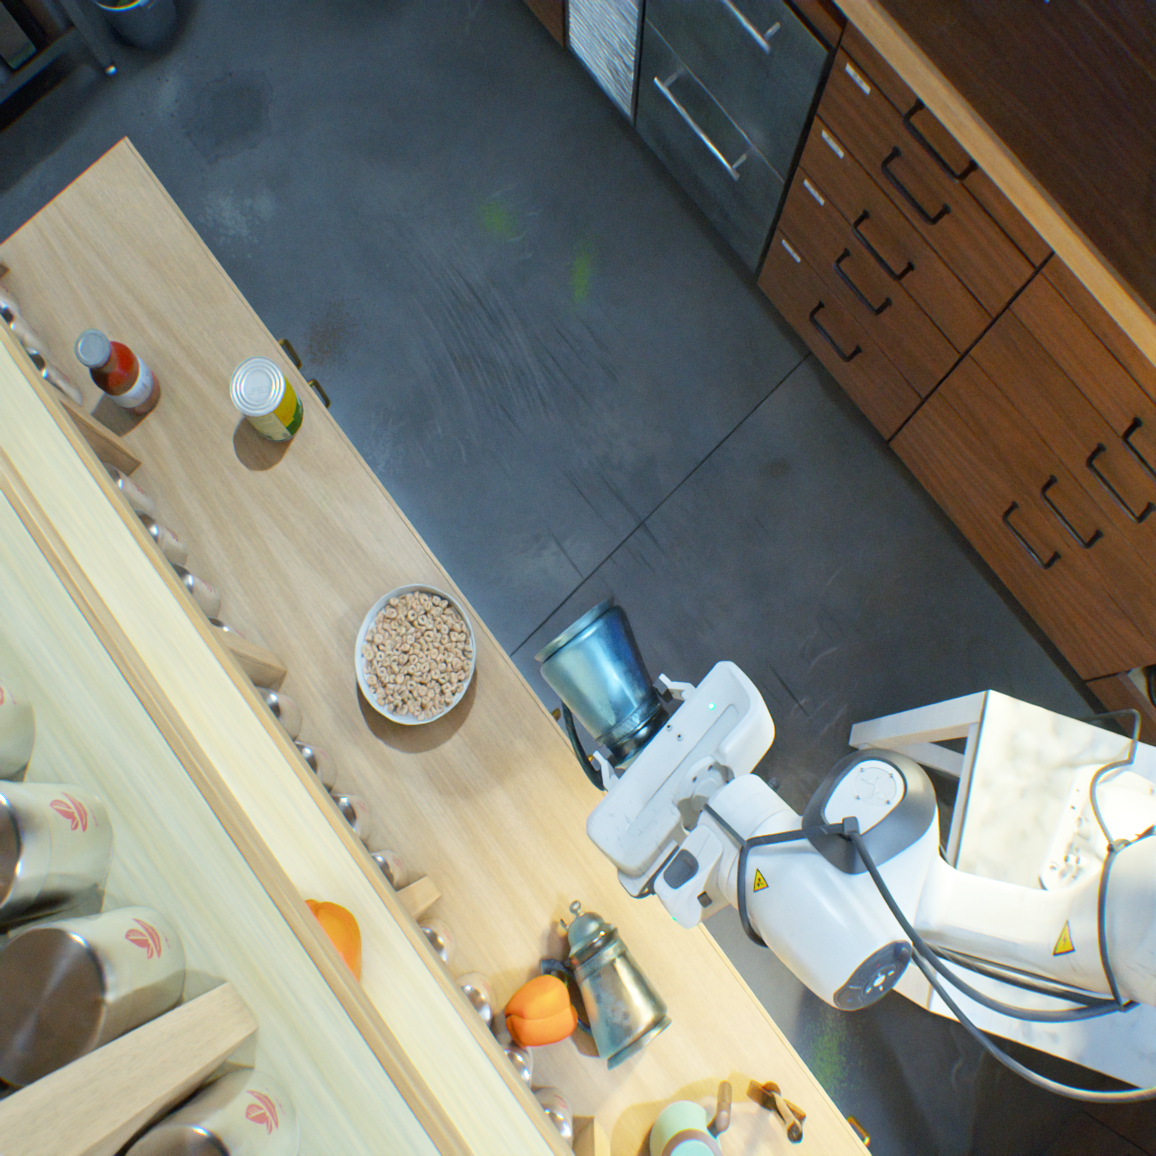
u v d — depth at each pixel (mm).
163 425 1459
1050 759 1371
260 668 1306
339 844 838
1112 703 1979
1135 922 696
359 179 2311
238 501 1440
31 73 2203
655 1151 1236
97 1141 387
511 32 2376
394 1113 575
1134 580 1669
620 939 1289
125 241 1509
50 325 1486
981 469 1862
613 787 924
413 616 1368
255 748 851
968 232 1490
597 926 1284
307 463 1450
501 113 2340
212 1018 536
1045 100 1292
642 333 2248
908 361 1846
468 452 2200
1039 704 2106
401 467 2194
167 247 1507
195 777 607
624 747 962
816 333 2074
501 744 1381
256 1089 550
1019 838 1353
